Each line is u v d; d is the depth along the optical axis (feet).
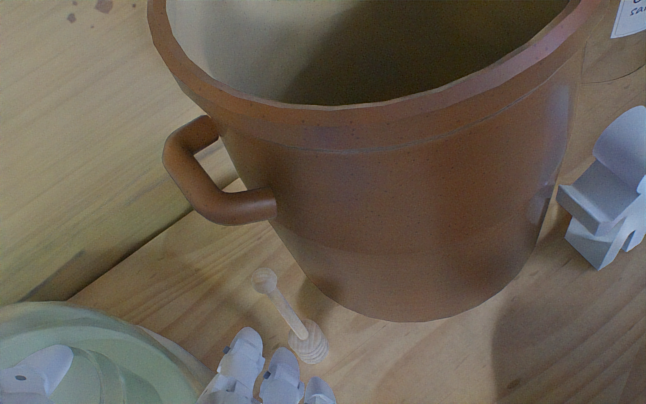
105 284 1.383
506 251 0.920
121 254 1.456
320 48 1.141
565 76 0.671
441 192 0.700
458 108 0.555
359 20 1.124
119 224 1.384
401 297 0.974
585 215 0.936
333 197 0.722
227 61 0.916
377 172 0.662
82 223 1.314
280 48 1.073
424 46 1.169
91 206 1.297
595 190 0.960
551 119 0.703
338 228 0.785
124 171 1.286
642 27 1.195
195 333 1.262
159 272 1.365
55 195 1.220
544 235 1.195
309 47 1.125
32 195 1.186
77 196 1.255
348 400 1.115
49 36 0.995
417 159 0.644
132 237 1.439
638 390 1.011
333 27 1.120
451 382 1.089
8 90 1.015
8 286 1.309
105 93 1.130
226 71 0.910
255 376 0.710
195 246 1.379
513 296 1.145
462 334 1.130
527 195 0.797
